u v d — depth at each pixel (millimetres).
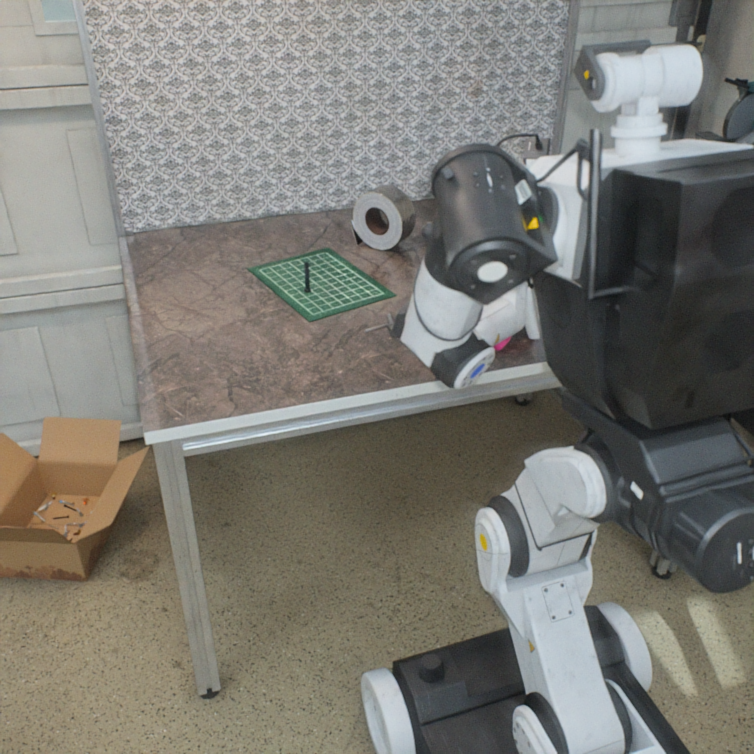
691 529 935
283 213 2188
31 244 2180
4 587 2068
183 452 1431
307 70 2001
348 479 2417
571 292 943
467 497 2351
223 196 2107
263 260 1942
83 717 1763
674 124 2606
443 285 966
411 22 2021
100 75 1873
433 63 2093
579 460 1082
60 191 2129
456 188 886
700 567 926
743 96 1943
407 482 2406
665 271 817
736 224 806
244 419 1420
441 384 1514
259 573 2105
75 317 2325
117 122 1935
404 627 1962
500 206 859
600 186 844
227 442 1447
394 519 2274
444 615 1992
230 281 1848
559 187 919
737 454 989
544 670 1390
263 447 2544
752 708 1786
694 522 936
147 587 2067
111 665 1873
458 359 1072
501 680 1615
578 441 1156
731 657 1896
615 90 917
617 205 873
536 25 2124
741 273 829
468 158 898
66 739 1721
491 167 891
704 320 850
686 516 948
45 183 2108
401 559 2147
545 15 2114
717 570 936
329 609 2007
